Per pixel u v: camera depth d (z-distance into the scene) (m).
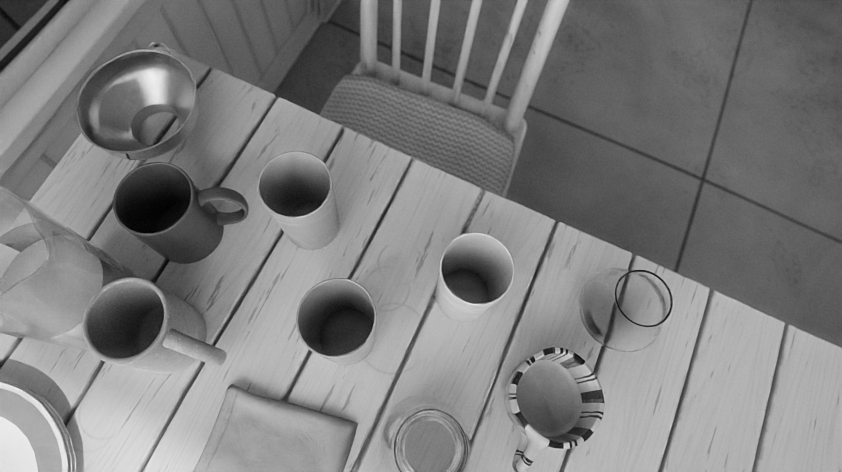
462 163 0.905
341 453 0.524
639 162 1.512
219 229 0.591
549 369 0.565
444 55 1.605
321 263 0.599
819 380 0.581
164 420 0.536
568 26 1.664
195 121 0.597
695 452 0.549
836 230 1.471
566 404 0.554
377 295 0.590
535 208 1.448
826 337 1.364
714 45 1.672
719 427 0.559
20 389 0.506
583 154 1.512
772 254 1.436
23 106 0.783
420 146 0.918
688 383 0.575
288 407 0.535
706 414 0.563
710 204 1.478
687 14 1.709
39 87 0.796
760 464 0.548
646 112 1.570
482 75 1.587
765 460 0.549
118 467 0.518
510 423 0.551
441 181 0.642
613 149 1.522
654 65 1.630
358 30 1.620
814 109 1.609
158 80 0.632
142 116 0.643
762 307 1.383
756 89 1.622
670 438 0.559
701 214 1.466
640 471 0.541
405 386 0.558
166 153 0.636
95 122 0.600
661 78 1.615
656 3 1.717
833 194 1.510
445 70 1.587
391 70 1.039
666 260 1.415
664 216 1.458
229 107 0.661
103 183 0.619
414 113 0.937
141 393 0.543
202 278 0.587
